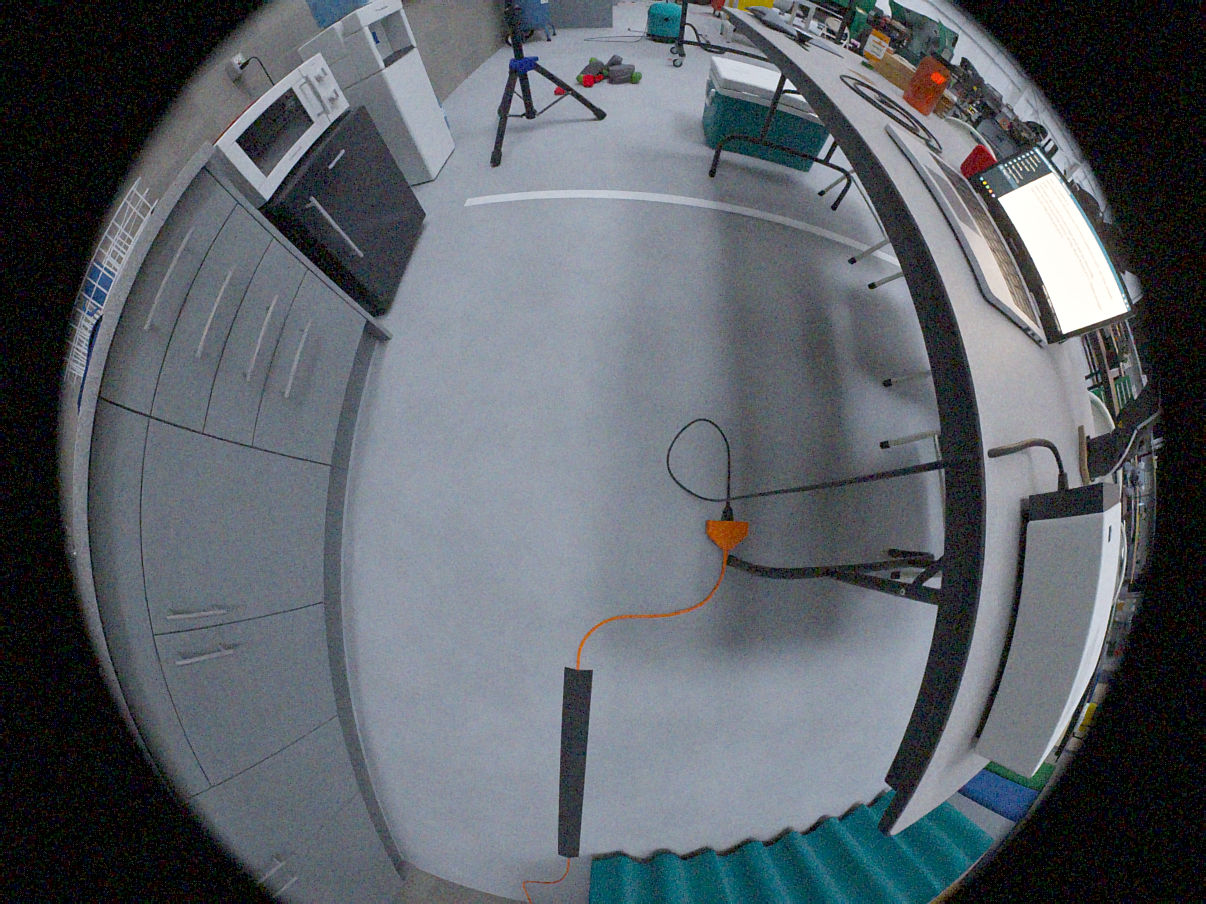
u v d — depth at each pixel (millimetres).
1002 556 118
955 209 165
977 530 129
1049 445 104
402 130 805
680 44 1263
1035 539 99
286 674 452
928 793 80
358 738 691
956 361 155
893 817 83
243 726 240
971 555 131
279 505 539
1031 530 106
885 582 409
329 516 782
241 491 420
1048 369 147
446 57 1094
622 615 804
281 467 548
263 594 449
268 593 466
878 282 945
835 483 312
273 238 393
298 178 401
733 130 1007
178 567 217
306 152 420
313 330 608
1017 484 127
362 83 506
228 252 281
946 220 176
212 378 323
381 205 757
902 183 181
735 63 793
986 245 158
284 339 516
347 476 870
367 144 574
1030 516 110
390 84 570
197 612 229
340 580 807
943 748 91
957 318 151
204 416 312
